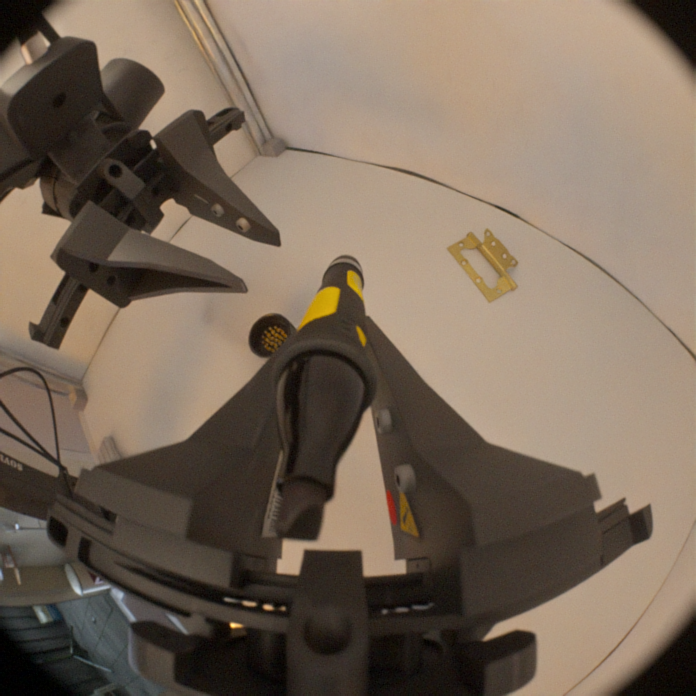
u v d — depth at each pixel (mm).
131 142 78
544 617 142
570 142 179
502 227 345
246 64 324
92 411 407
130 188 83
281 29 220
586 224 255
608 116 109
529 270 313
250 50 284
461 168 341
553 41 81
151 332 426
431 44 176
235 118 116
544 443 239
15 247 202
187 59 260
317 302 71
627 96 68
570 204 251
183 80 292
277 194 474
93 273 83
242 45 273
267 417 56
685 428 155
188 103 342
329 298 71
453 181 377
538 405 256
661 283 192
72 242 62
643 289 231
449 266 341
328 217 418
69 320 84
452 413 56
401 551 58
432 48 181
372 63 246
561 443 232
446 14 121
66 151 56
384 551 239
